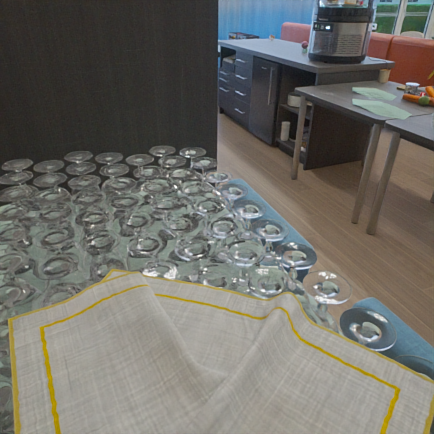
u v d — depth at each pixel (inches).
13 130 33.05
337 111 96.65
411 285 78.26
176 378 13.72
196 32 35.05
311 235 94.23
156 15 32.99
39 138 34.23
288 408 13.13
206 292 18.19
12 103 31.98
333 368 14.59
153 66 35.04
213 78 37.94
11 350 15.16
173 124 38.71
